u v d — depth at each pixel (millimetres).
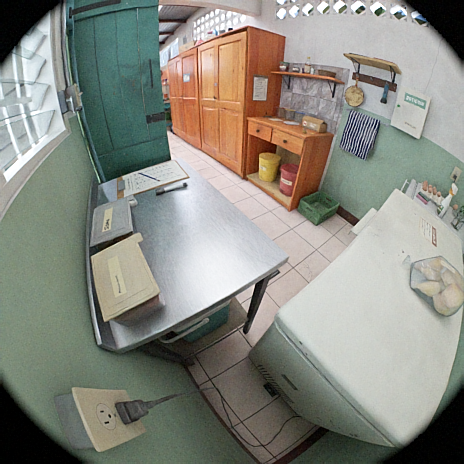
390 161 1184
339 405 244
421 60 478
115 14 335
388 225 550
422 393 133
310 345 290
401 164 1099
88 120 633
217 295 374
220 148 2499
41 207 213
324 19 877
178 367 678
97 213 444
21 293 106
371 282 382
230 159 2410
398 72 692
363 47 816
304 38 1187
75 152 492
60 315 169
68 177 387
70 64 679
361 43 803
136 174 772
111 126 725
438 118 628
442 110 563
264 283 536
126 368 268
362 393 193
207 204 607
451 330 212
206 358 914
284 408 668
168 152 980
